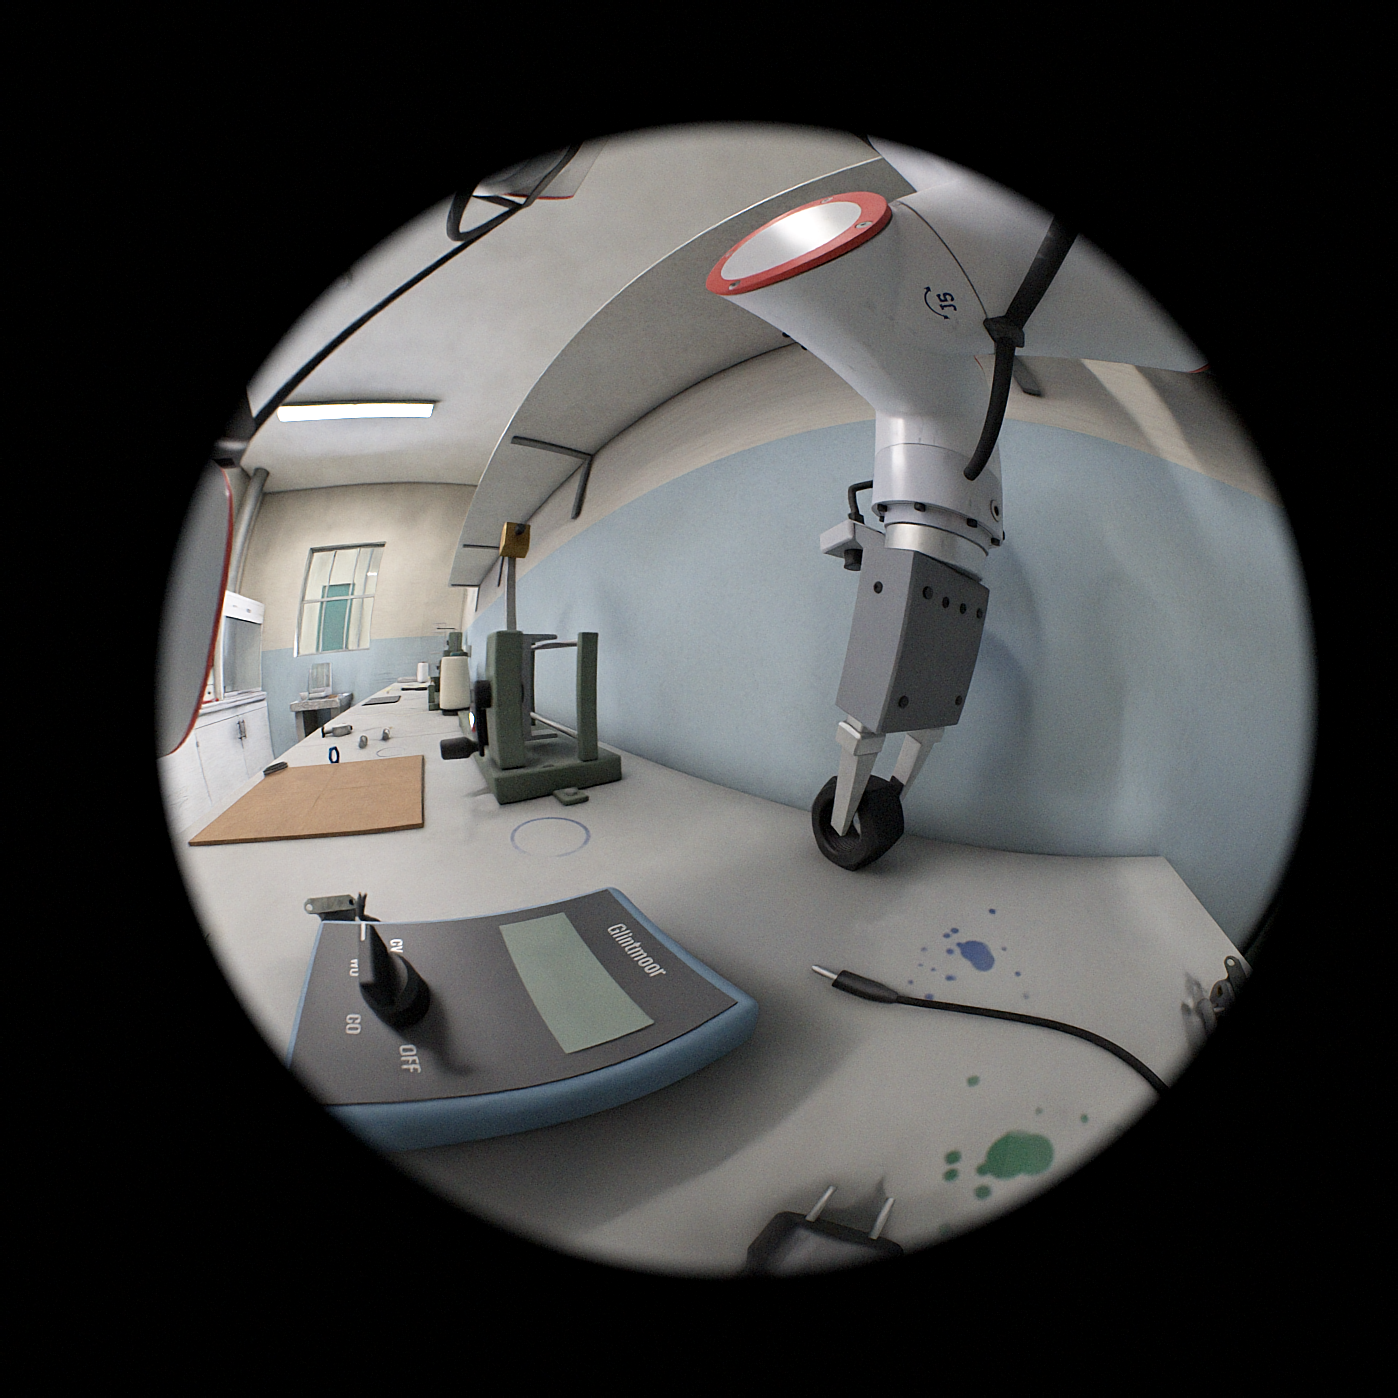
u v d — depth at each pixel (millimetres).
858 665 164
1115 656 119
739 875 199
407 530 1623
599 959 79
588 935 90
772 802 325
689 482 385
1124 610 104
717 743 377
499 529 883
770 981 107
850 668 170
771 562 320
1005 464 155
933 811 236
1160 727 78
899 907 153
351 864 70
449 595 2282
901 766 205
